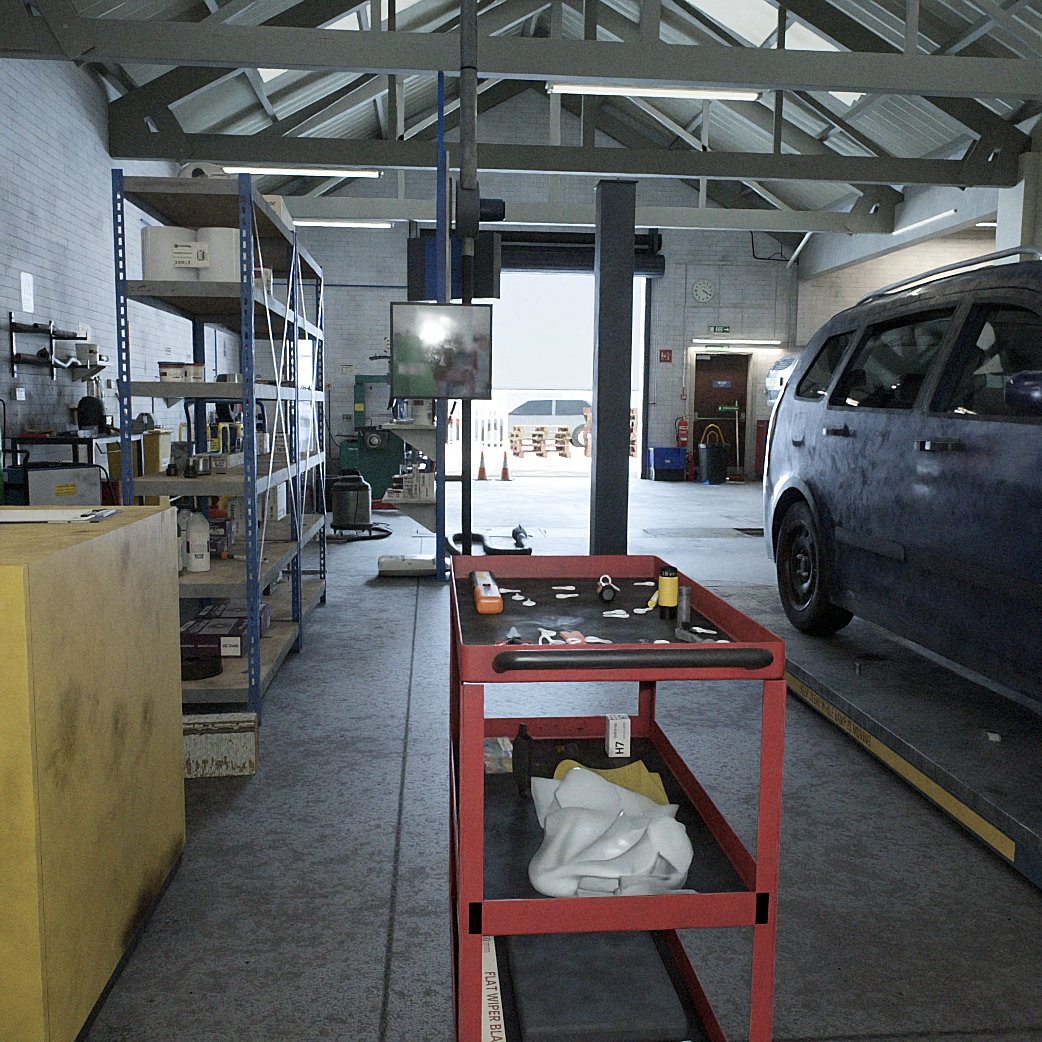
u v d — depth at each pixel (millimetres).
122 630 1960
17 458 6844
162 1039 1782
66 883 1661
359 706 3766
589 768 1812
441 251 6275
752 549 8117
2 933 1543
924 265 16105
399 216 12046
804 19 9562
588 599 1765
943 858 2538
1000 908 2286
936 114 10782
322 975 1987
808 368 4504
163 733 2260
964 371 3227
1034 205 9824
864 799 2918
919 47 9801
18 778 1518
